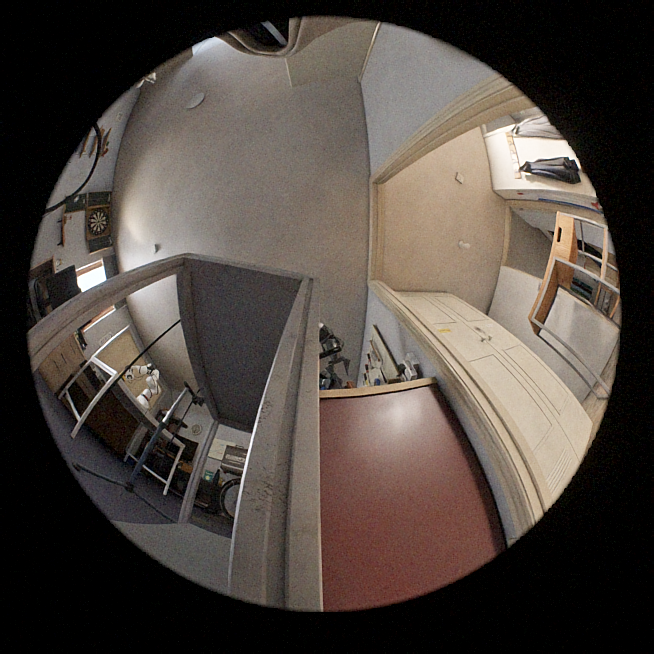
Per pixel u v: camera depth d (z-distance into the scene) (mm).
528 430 182
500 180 780
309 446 76
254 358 521
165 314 1688
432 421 405
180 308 391
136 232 1116
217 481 1254
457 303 1289
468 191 1078
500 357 577
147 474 694
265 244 1407
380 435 400
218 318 452
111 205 735
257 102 647
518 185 560
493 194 1013
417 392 529
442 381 520
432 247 1421
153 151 624
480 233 1291
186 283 370
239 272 357
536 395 274
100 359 745
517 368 465
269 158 1027
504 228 1198
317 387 119
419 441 354
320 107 754
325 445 385
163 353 2021
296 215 1302
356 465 322
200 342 493
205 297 420
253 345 497
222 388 605
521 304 1092
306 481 56
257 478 51
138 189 835
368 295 1632
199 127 673
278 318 456
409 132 428
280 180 1143
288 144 970
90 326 750
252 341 490
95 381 595
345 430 429
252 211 1258
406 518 154
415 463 294
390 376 998
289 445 78
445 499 163
